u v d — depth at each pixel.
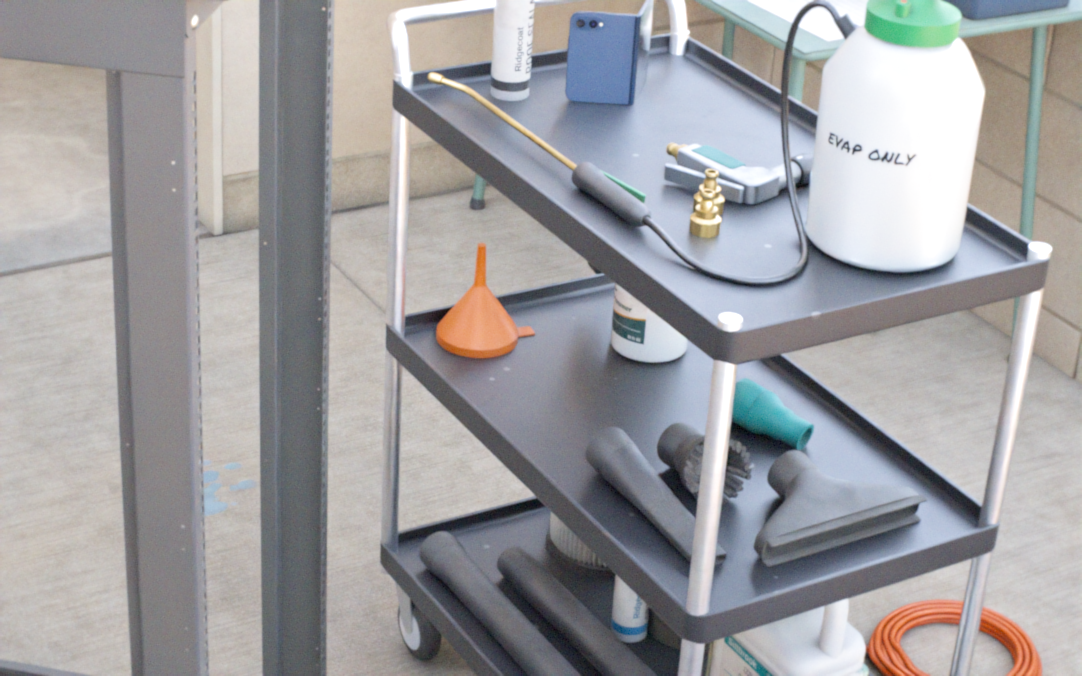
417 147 4.442
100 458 3.515
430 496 3.471
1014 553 3.409
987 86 4.005
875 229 2.309
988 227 2.435
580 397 2.770
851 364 3.944
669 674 2.835
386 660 3.077
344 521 3.392
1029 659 3.116
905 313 2.265
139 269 1.970
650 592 2.385
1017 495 3.567
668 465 2.604
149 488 2.082
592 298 3.019
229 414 3.664
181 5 1.838
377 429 3.648
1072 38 3.777
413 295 4.093
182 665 2.178
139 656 2.208
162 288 1.975
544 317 2.960
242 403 3.700
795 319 2.185
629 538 2.485
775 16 3.457
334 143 4.337
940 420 3.777
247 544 3.319
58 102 4.850
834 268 2.344
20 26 1.875
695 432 2.590
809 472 2.533
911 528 2.534
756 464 2.646
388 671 3.054
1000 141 4.004
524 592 2.941
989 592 3.308
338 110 4.307
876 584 2.442
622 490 2.536
